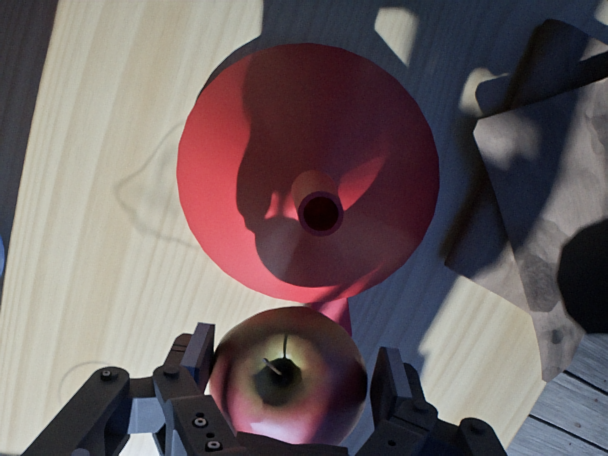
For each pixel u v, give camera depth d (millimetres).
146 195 278
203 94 238
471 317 263
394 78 213
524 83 194
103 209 287
